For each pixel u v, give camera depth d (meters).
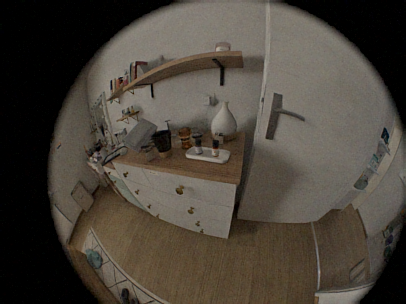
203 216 0.552
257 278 0.590
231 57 0.233
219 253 0.780
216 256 0.755
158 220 0.943
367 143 0.231
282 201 0.754
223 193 0.372
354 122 0.224
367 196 0.687
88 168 0.715
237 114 0.565
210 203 0.438
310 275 0.491
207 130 0.617
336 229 0.822
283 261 0.690
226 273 0.635
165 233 0.850
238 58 0.239
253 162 0.564
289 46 0.129
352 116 0.212
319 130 0.354
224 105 0.410
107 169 0.525
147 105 0.540
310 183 0.583
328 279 0.350
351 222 0.815
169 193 0.456
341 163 0.416
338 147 0.364
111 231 0.616
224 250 0.805
